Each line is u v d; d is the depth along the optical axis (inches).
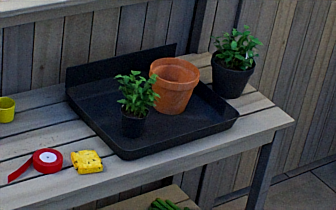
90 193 79.40
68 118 86.50
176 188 113.74
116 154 81.84
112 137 84.45
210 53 108.11
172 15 99.73
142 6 95.75
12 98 88.18
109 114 88.07
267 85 120.07
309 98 129.14
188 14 101.36
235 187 130.38
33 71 91.08
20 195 74.43
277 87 121.94
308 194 136.15
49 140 82.56
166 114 89.79
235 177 128.93
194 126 88.56
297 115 129.75
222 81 93.34
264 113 93.36
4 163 78.15
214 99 91.99
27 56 89.30
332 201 135.41
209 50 107.64
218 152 88.79
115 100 90.69
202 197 125.07
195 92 94.37
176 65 91.51
